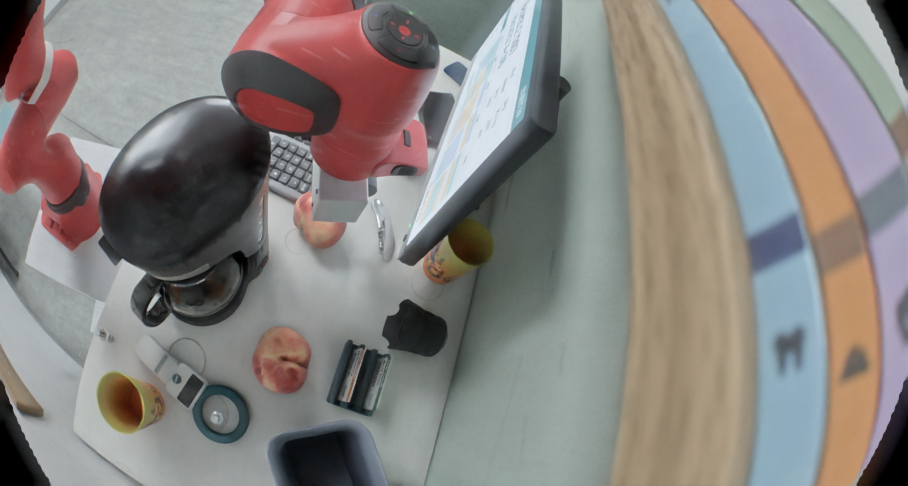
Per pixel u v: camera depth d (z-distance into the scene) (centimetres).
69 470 17.1
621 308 35.3
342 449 49.3
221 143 31.7
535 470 34.5
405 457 53.8
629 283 35.8
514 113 33.3
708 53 7.1
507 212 74.0
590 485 27.1
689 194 5.7
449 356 64.4
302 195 58.1
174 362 42.3
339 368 53.0
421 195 60.7
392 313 63.2
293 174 63.1
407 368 60.4
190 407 40.9
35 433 14.1
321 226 55.9
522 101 32.7
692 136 6.1
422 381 60.6
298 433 37.7
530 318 50.3
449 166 50.1
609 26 11.3
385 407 56.2
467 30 129.7
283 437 36.8
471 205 40.3
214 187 30.0
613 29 10.9
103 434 31.9
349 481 48.1
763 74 5.2
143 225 25.5
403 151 39.8
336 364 55.7
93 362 36.0
